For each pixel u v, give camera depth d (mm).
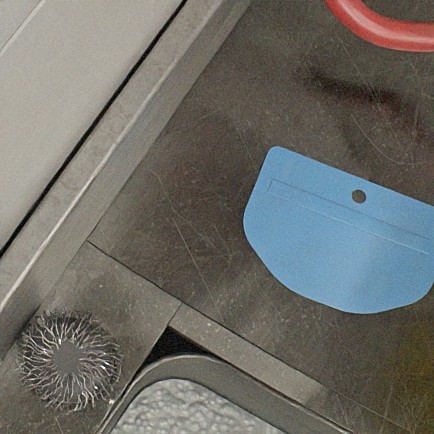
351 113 669
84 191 523
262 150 650
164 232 617
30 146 455
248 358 583
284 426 704
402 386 581
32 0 349
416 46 627
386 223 630
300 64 683
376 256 620
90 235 611
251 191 636
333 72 683
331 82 679
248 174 641
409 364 589
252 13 698
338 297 605
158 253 610
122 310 590
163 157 641
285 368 582
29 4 348
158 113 599
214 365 595
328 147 656
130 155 589
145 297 595
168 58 565
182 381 743
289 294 605
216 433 719
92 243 608
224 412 731
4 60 356
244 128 656
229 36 688
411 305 608
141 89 554
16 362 566
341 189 640
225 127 655
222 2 590
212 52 666
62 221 513
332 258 617
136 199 625
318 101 671
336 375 582
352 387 579
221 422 724
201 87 667
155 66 561
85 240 609
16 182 467
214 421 724
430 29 624
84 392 535
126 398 582
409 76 687
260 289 605
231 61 679
